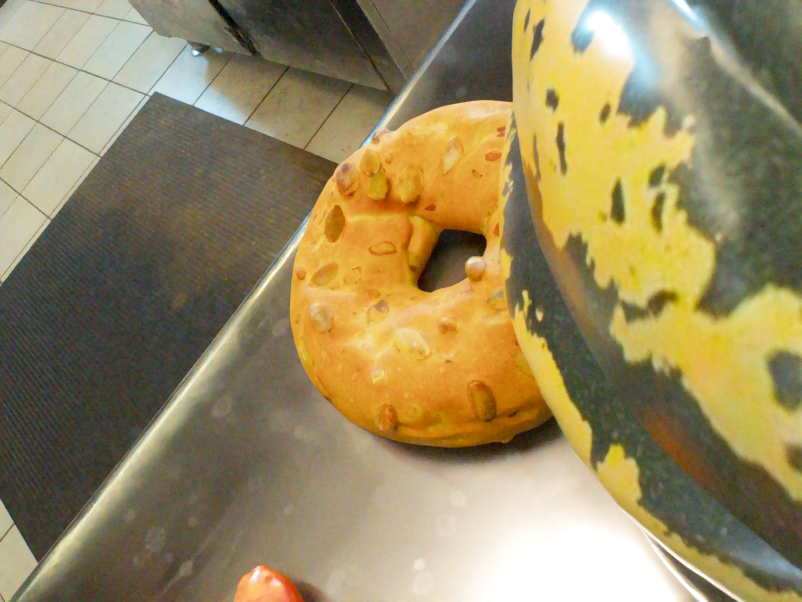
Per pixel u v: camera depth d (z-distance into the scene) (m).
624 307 0.067
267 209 1.579
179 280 1.622
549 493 0.148
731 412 0.054
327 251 0.186
